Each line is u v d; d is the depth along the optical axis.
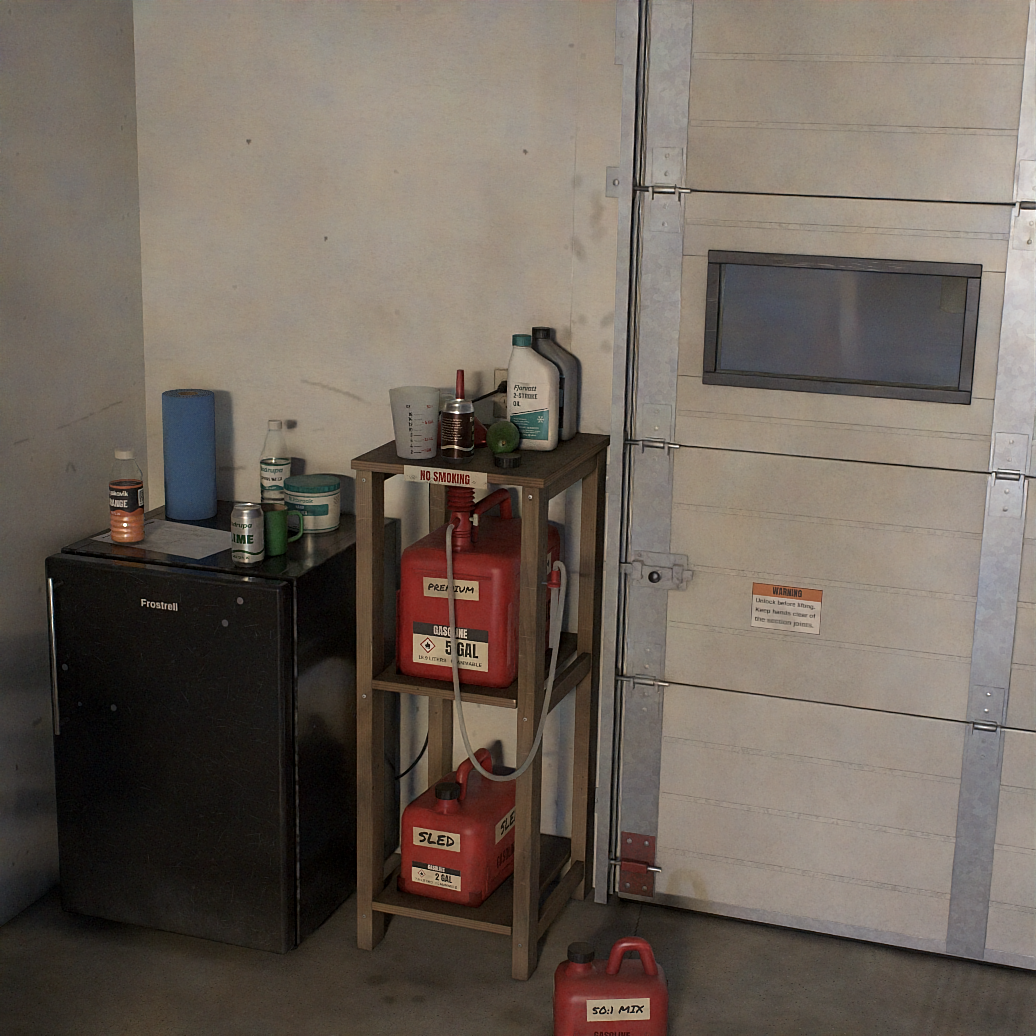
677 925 3.936
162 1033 3.451
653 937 3.878
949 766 3.705
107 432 4.067
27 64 3.638
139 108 4.042
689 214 3.621
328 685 3.740
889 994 3.658
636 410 3.753
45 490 3.855
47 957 3.735
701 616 3.813
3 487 3.708
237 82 3.946
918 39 3.396
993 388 3.498
